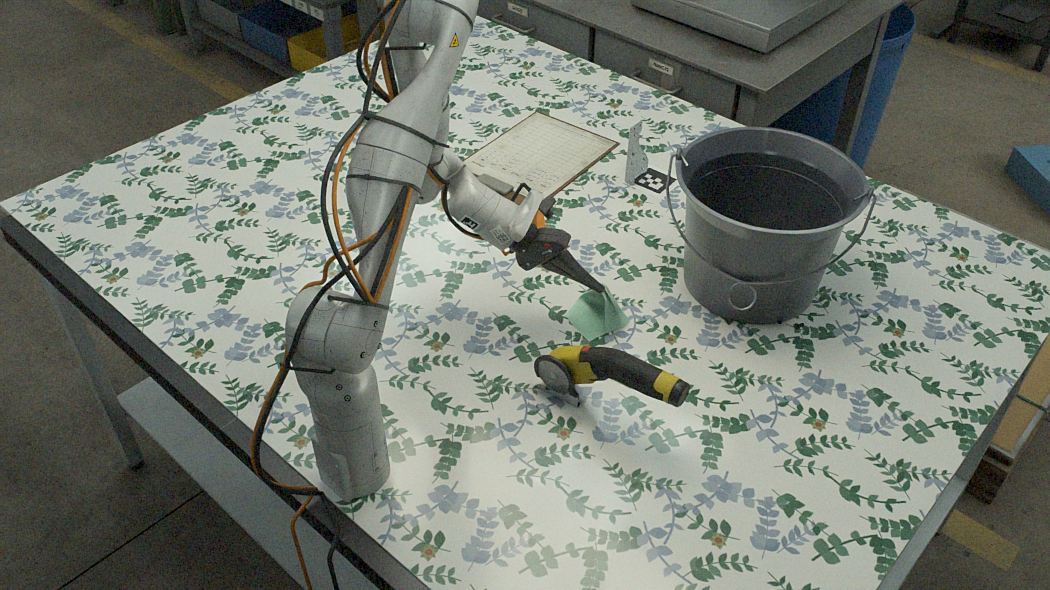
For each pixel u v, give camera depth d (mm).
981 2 4278
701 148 1562
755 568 1186
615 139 1987
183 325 1524
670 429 1364
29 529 2187
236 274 1626
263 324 1528
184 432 2127
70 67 3978
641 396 1414
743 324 1542
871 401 1411
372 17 3070
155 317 1538
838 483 1292
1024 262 1678
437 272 1637
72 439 2400
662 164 1914
